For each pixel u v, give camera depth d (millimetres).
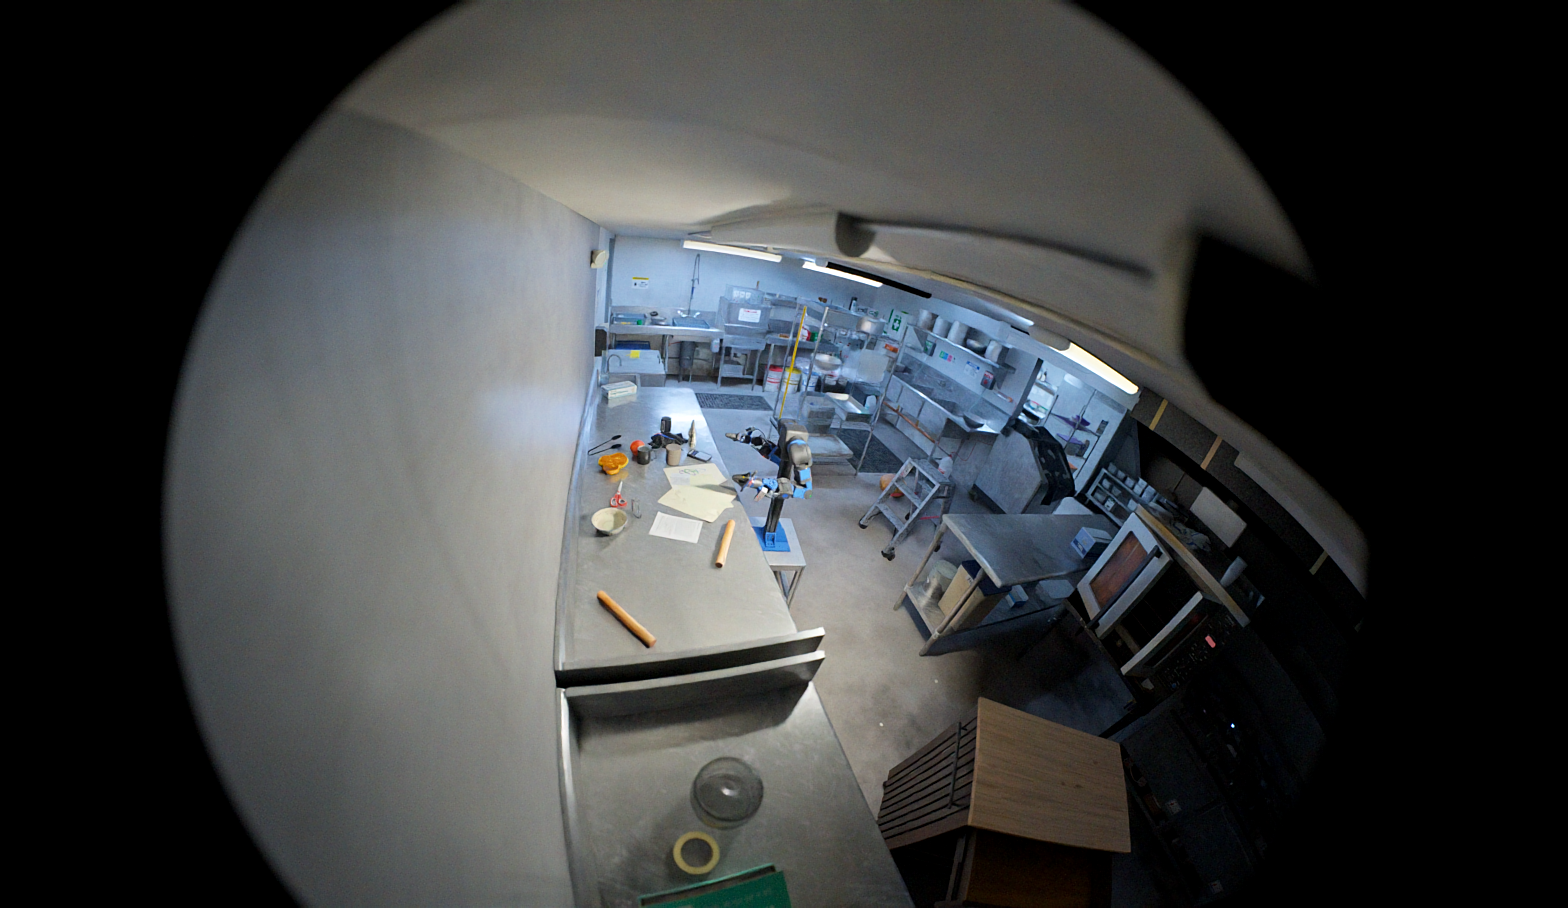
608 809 777
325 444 156
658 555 1513
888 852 795
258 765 60
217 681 51
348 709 153
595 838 709
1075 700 2289
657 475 1952
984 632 2749
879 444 5194
